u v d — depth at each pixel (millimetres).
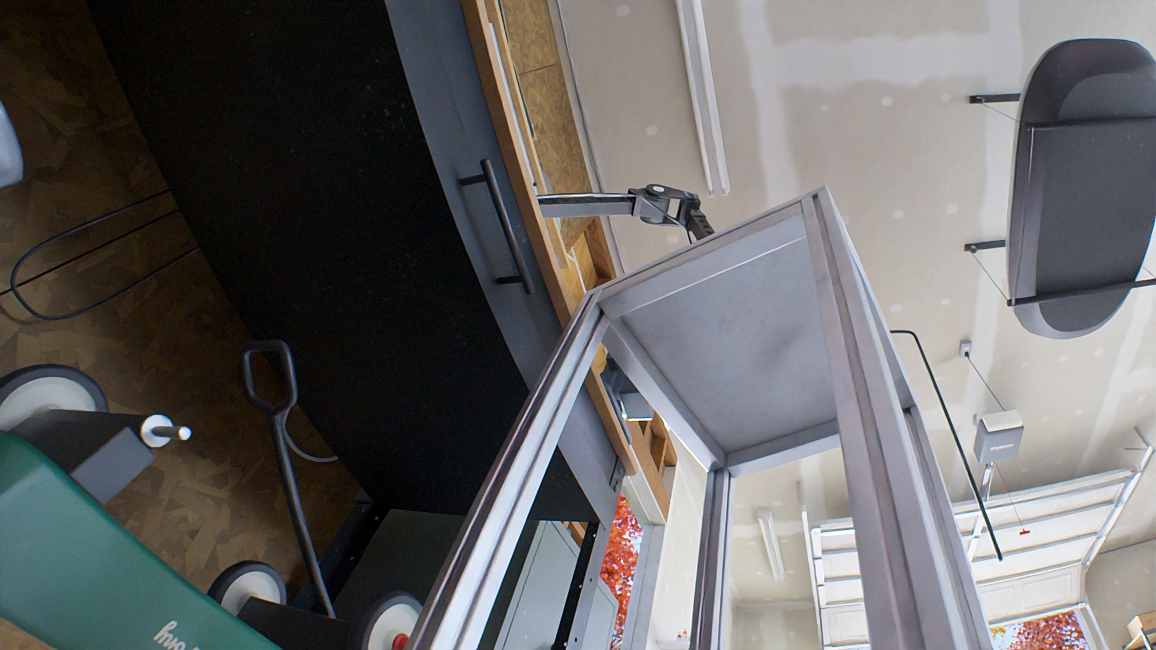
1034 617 4109
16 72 323
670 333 784
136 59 369
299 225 482
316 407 637
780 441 885
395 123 430
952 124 2390
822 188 674
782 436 896
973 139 2424
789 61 2257
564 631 635
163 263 532
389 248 498
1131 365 3179
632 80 2295
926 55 2230
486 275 529
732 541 4120
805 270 729
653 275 695
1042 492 3452
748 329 779
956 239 2697
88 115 416
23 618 111
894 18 2152
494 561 367
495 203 502
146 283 502
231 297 536
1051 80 1778
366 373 594
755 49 2231
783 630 4528
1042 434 3494
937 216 2632
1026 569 4155
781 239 663
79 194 408
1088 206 1974
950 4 2109
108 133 446
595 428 830
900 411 335
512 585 782
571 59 2219
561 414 541
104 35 349
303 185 458
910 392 795
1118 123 1757
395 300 533
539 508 725
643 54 2236
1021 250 2039
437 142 454
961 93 2313
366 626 315
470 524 386
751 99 2346
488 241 540
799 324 775
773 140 2443
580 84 2297
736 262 680
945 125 2393
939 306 2909
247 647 221
